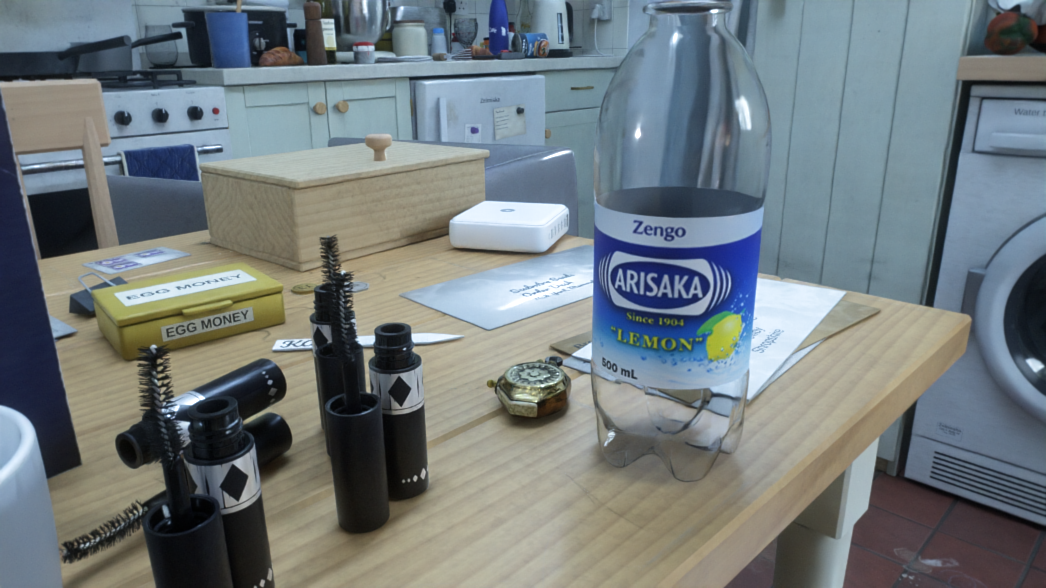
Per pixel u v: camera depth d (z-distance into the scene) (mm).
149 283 528
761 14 1596
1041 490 1431
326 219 662
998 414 1453
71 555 266
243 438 241
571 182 1590
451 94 2299
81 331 523
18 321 312
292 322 532
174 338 482
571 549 282
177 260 704
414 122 2301
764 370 424
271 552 284
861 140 1510
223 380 318
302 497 320
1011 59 1280
